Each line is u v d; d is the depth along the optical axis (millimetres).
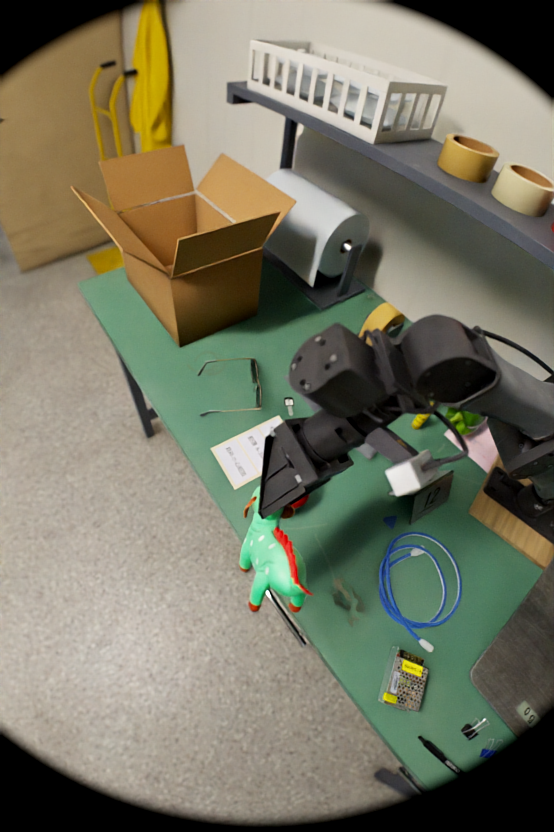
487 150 588
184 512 1514
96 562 1366
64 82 1689
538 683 507
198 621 1285
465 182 578
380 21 723
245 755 1051
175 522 1487
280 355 917
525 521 691
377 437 366
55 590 1289
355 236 958
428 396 338
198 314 858
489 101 654
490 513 702
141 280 917
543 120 587
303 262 998
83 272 2364
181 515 1506
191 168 1767
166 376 847
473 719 501
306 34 903
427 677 540
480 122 694
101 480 1560
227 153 1476
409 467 317
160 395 814
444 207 864
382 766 1045
